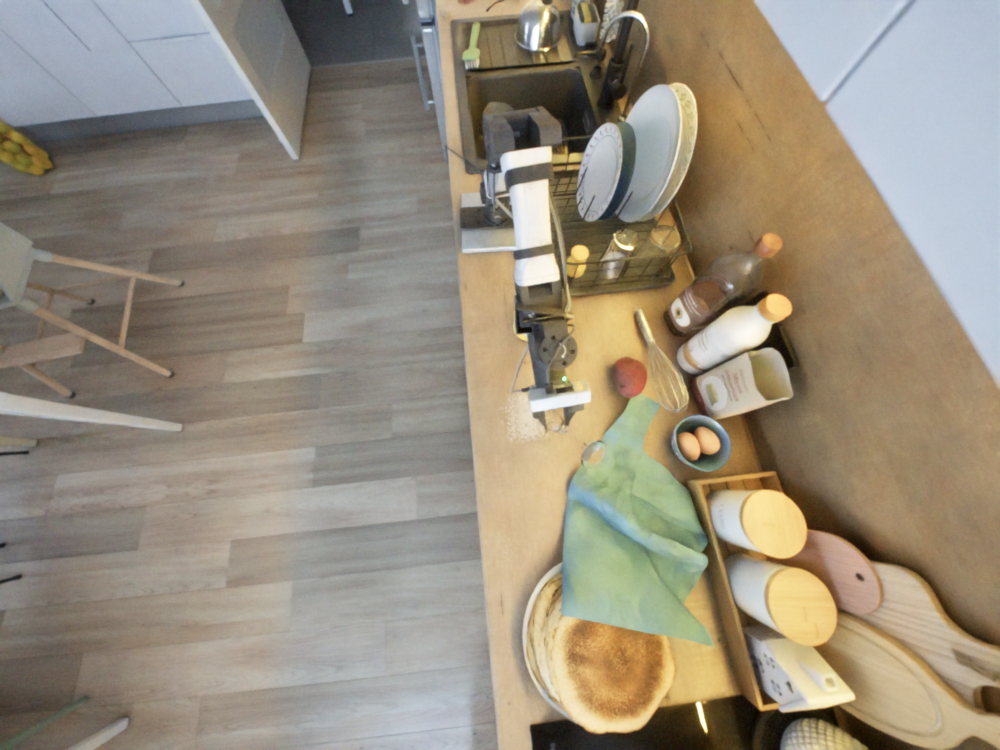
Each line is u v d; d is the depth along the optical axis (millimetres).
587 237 849
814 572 517
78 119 2208
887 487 443
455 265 1900
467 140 963
